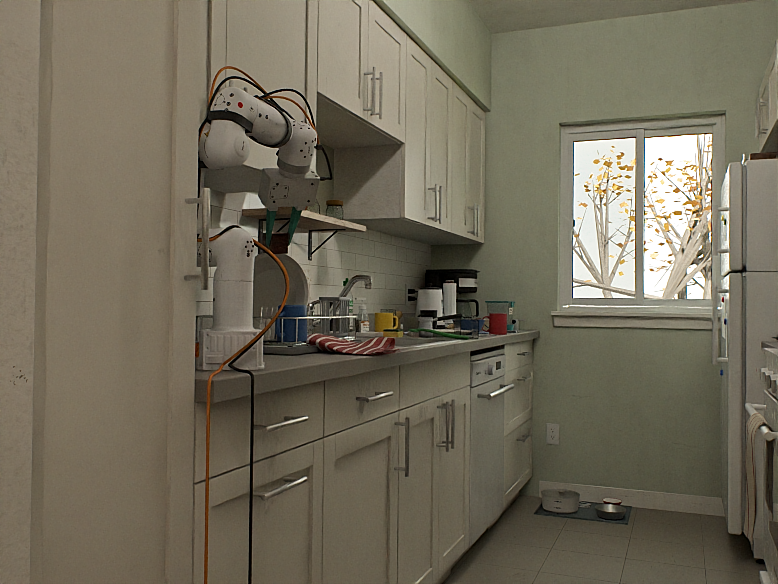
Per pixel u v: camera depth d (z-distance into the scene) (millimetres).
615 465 4028
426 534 2481
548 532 3513
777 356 2172
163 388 1221
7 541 852
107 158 1100
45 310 984
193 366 1282
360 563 1972
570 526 3614
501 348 3528
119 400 1125
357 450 1951
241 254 1511
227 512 1394
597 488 4048
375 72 2661
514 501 4066
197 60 1289
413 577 2362
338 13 2496
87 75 1063
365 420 1979
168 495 1227
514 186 4260
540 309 4192
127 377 1141
